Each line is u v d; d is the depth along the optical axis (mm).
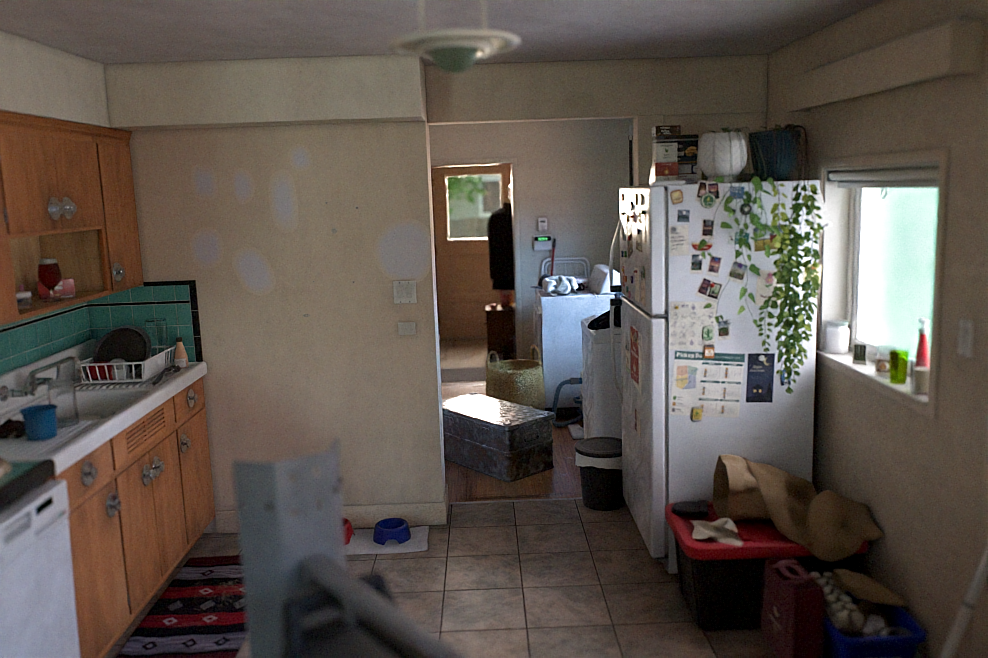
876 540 3226
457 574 3847
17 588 2452
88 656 2962
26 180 3135
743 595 3244
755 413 3600
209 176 4130
